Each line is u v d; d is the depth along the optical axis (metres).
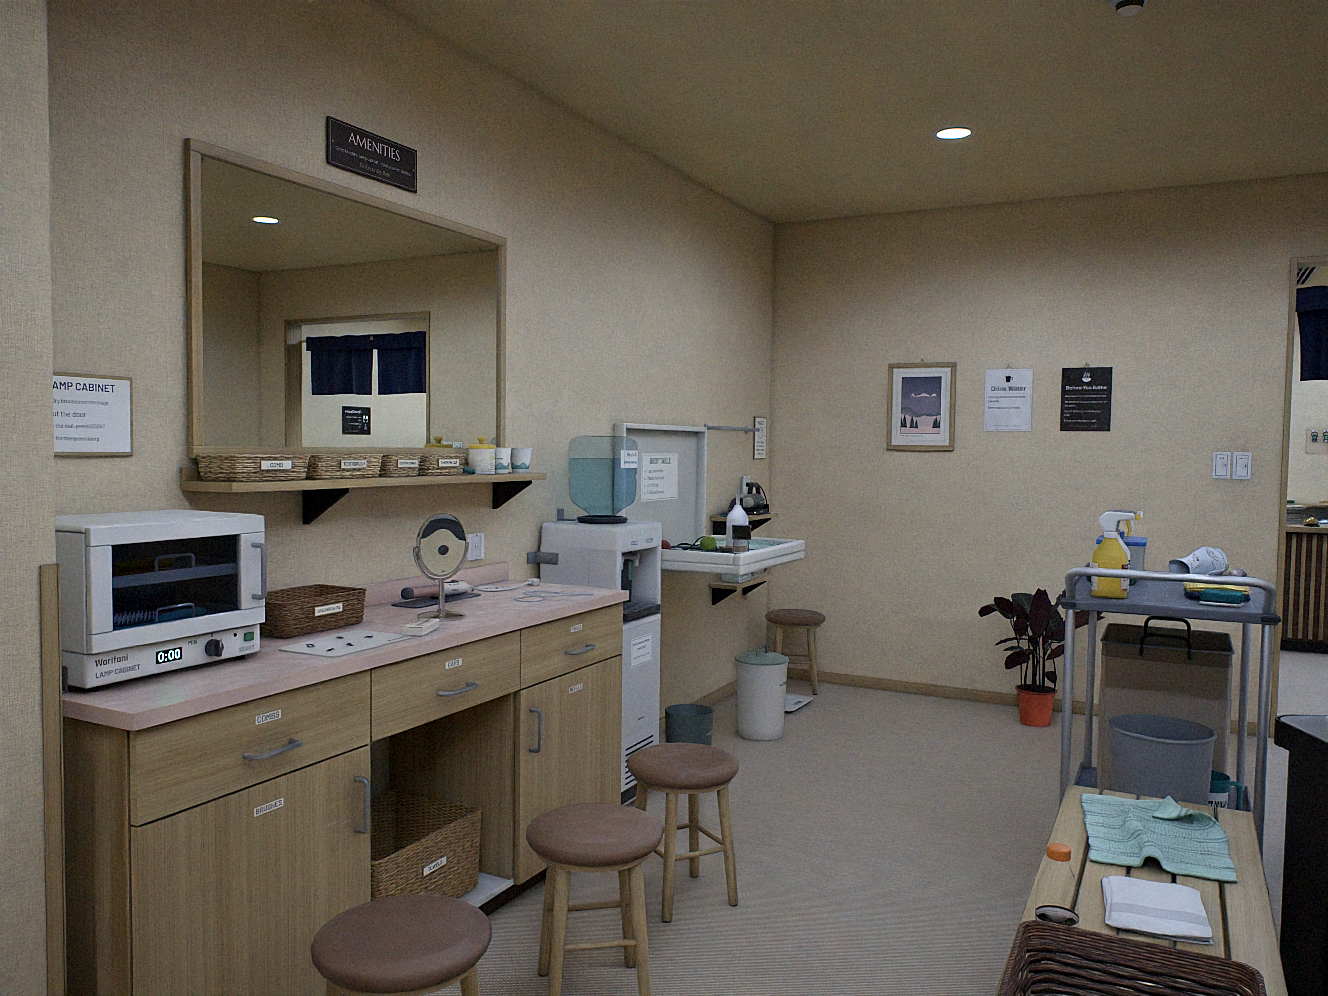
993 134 3.847
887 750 4.215
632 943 2.225
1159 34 2.905
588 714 2.998
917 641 5.182
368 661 2.155
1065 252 4.789
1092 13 2.772
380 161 2.781
